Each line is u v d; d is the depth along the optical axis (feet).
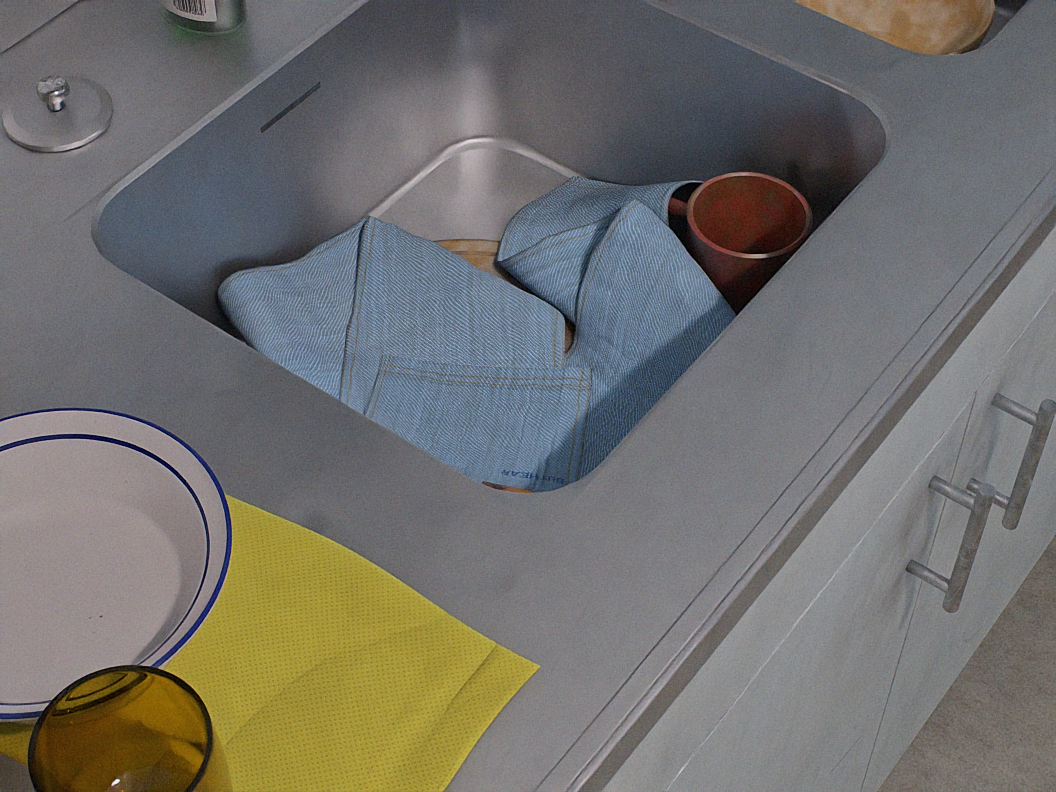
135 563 3.034
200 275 4.024
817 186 4.115
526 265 4.146
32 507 3.105
